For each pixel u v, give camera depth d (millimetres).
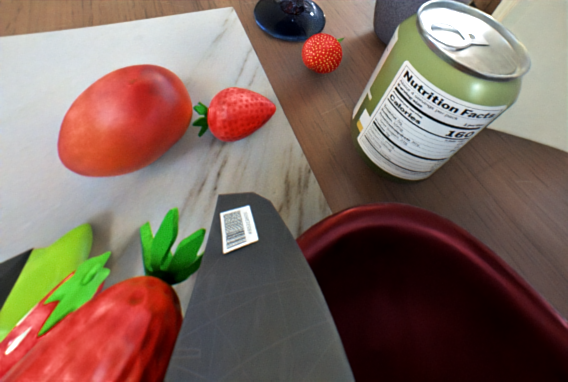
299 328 58
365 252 137
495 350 139
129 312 71
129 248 153
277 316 59
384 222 131
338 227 124
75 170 152
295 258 68
